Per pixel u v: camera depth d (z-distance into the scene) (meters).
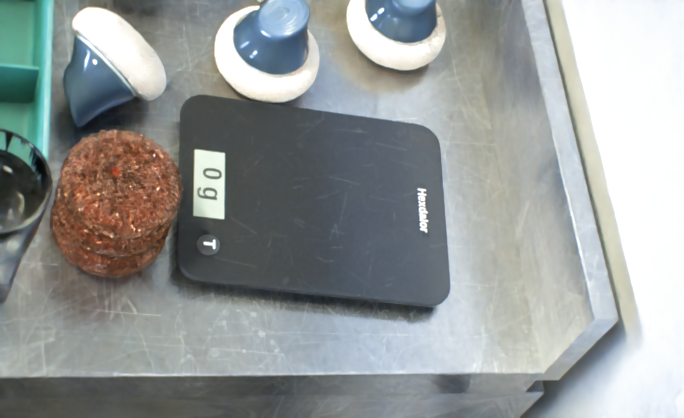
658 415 1.109
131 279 1.143
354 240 1.194
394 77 1.309
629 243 1.156
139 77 1.156
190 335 1.134
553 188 1.193
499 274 1.239
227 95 1.250
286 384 1.156
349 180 1.221
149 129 1.213
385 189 1.226
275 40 1.210
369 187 1.223
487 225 1.260
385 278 1.185
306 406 1.203
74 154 1.109
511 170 1.270
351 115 1.253
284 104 1.262
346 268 1.179
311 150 1.225
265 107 1.233
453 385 1.202
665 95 1.110
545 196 1.206
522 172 1.249
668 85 1.106
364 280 1.178
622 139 1.170
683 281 1.080
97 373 1.098
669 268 1.099
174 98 1.234
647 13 1.138
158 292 1.144
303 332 1.162
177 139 1.216
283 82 1.234
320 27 1.313
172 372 1.115
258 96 1.234
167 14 1.274
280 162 1.211
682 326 1.080
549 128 1.202
